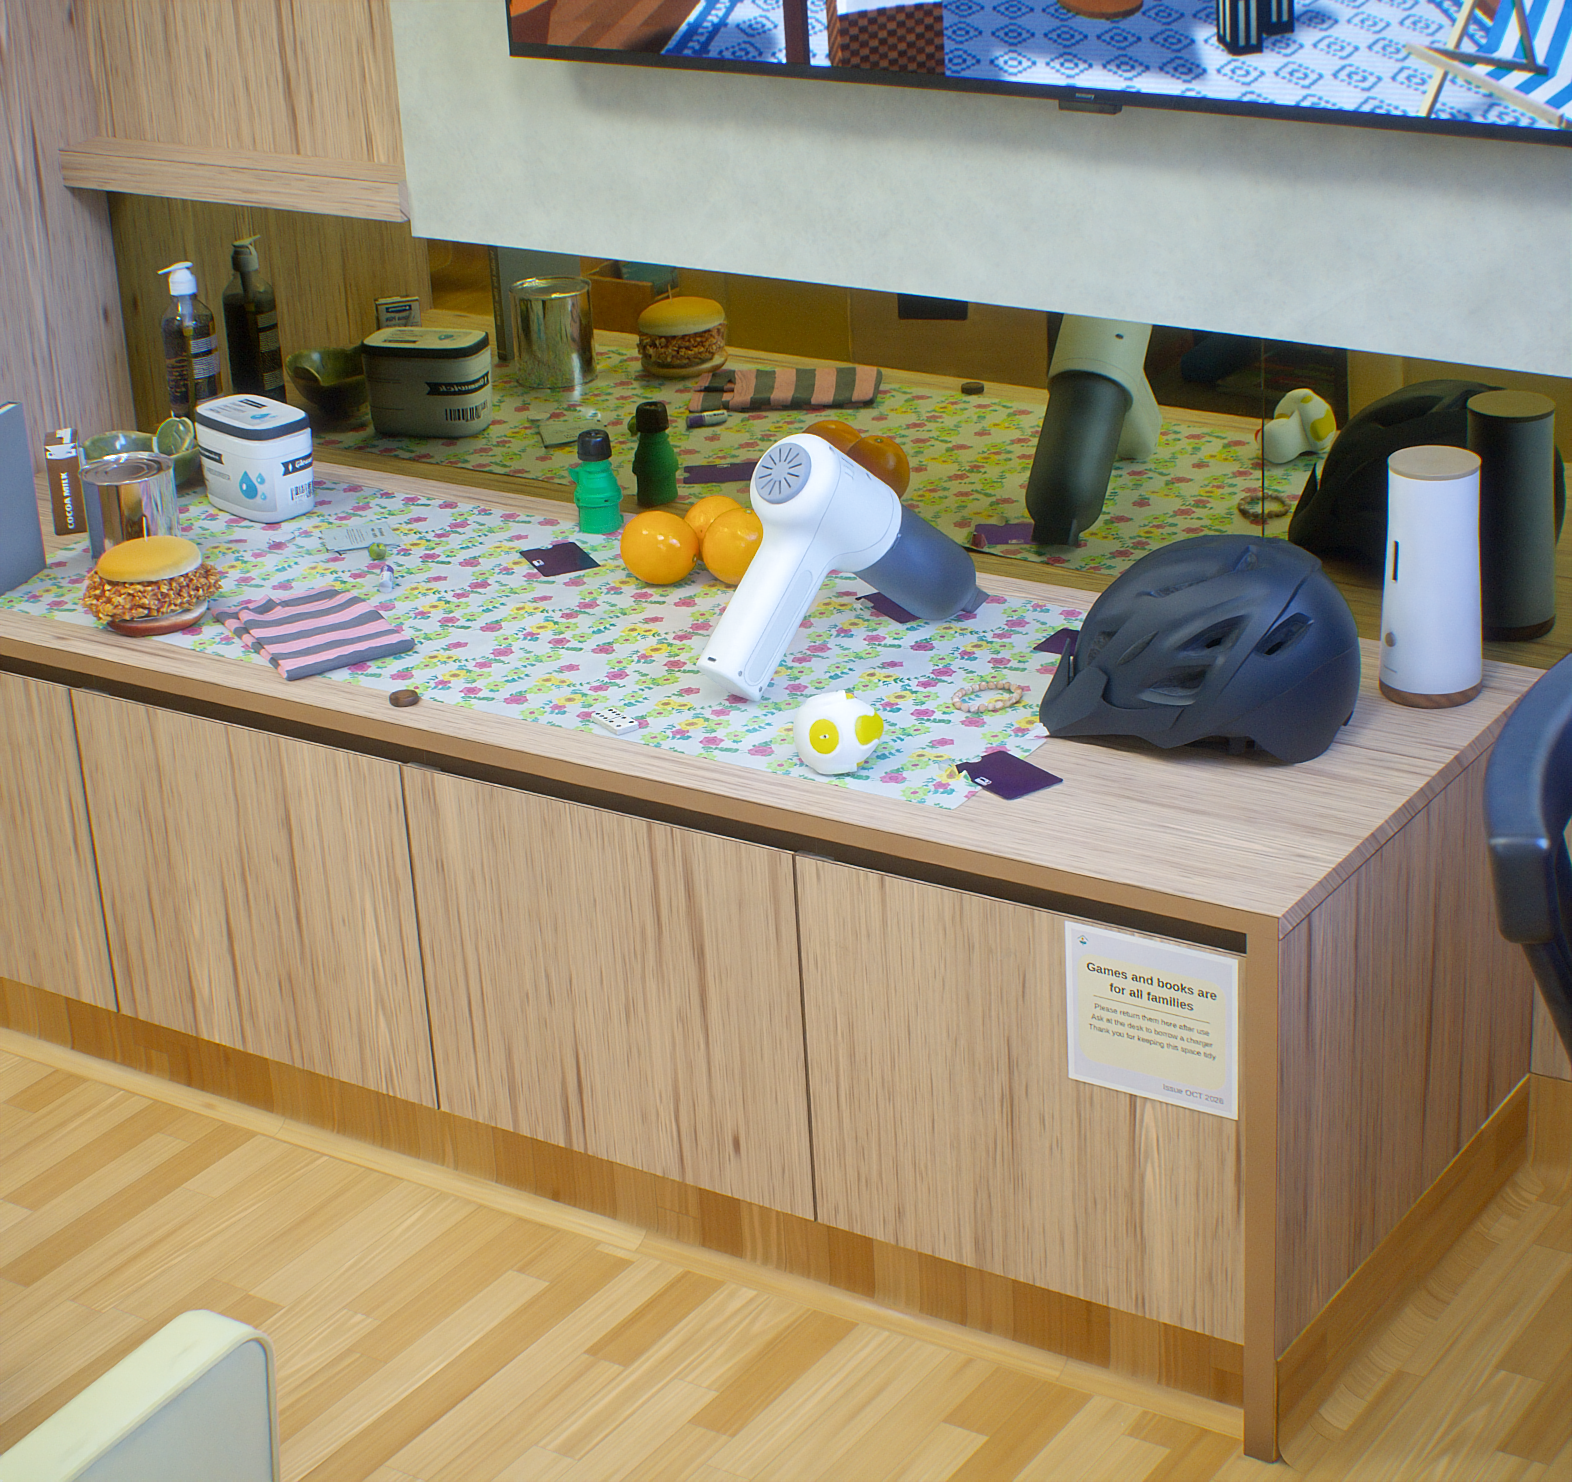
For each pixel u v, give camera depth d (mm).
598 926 3090
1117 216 3111
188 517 3723
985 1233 2961
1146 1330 2958
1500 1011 3148
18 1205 3396
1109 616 2960
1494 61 2776
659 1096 3127
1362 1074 2872
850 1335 3095
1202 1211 2814
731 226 3364
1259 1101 2733
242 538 3645
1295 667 2876
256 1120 3526
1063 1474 2874
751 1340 3097
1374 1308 2995
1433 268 2949
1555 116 2763
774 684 3165
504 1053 3224
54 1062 3678
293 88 3694
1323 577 2925
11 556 3525
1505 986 3147
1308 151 2976
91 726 3393
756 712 3104
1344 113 2871
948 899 2846
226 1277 3248
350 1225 3327
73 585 3538
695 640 3277
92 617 3444
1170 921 2768
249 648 3334
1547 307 2901
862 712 2941
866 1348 3074
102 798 3425
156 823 3391
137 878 3440
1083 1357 3010
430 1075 3296
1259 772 2916
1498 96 2785
